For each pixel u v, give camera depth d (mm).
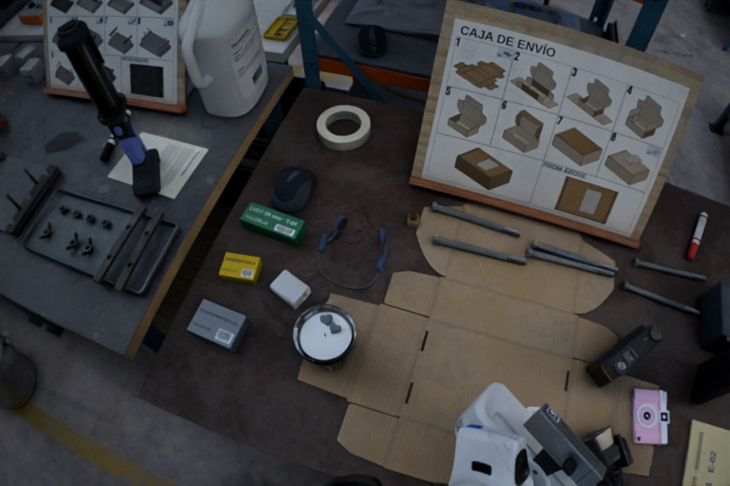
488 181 828
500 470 366
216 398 689
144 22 805
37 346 1540
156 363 714
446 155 825
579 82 693
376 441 657
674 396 677
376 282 783
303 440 661
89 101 939
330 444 658
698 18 2673
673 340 724
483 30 695
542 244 798
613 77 671
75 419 1416
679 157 1977
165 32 807
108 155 844
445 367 710
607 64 663
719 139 2054
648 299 762
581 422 663
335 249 813
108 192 808
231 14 716
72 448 1367
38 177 821
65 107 935
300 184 833
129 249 744
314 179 887
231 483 1340
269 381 703
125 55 854
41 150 871
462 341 729
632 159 728
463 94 760
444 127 800
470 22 694
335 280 785
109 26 827
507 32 686
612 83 676
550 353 718
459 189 845
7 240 761
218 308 731
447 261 798
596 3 1033
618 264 796
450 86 759
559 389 689
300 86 1721
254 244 819
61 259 736
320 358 633
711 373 640
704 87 2261
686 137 2046
